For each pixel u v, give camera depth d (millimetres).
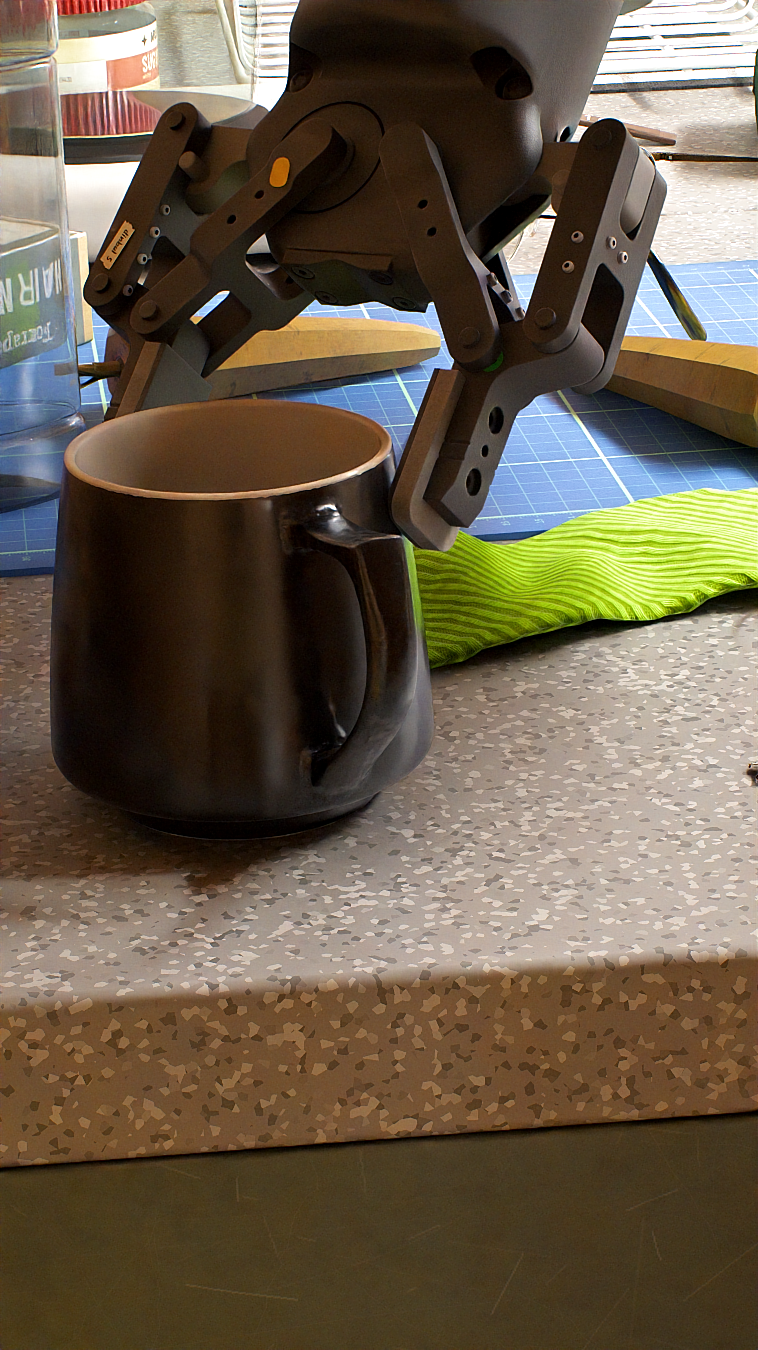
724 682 823
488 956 680
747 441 990
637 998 681
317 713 719
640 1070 687
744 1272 707
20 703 826
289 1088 681
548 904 703
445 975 675
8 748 798
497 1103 687
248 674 713
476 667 839
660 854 726
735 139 1446
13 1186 683
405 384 1083
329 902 708
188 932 696
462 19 755
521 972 676
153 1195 687
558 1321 707
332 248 769
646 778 767
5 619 886
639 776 768
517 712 809
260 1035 676
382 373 1097
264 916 702
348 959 681
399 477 729
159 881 721
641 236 748
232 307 801
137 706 720
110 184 1230
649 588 876
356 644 722
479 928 693
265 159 791
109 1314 696
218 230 780
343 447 765
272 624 711
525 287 1200
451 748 788
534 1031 681
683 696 815
